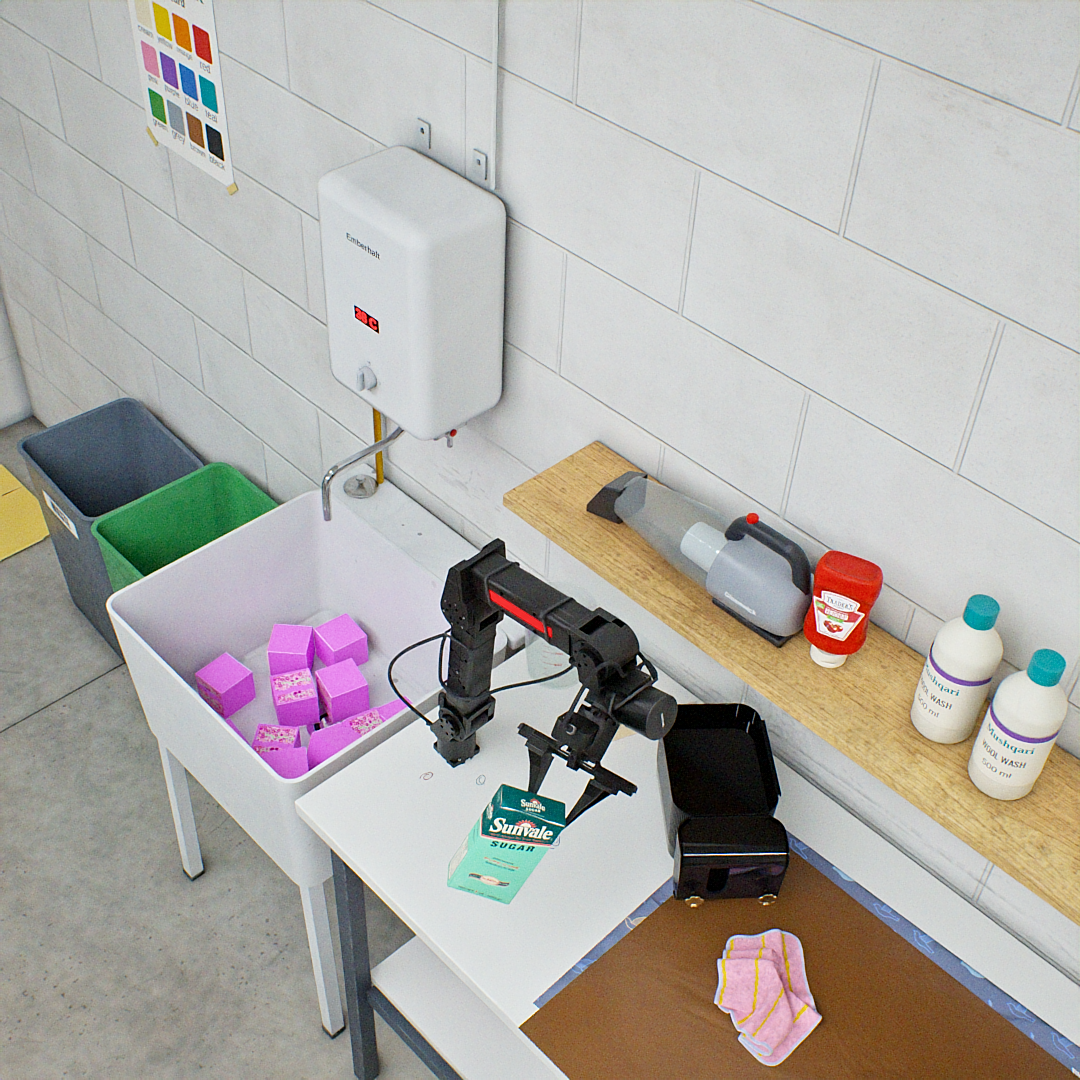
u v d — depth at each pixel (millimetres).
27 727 3373
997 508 1682
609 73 1825
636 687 1760
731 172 1748
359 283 2152
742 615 1887
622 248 1961
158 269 3120
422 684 2766
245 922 3004
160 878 3077
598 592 2407
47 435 3386
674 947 1978
